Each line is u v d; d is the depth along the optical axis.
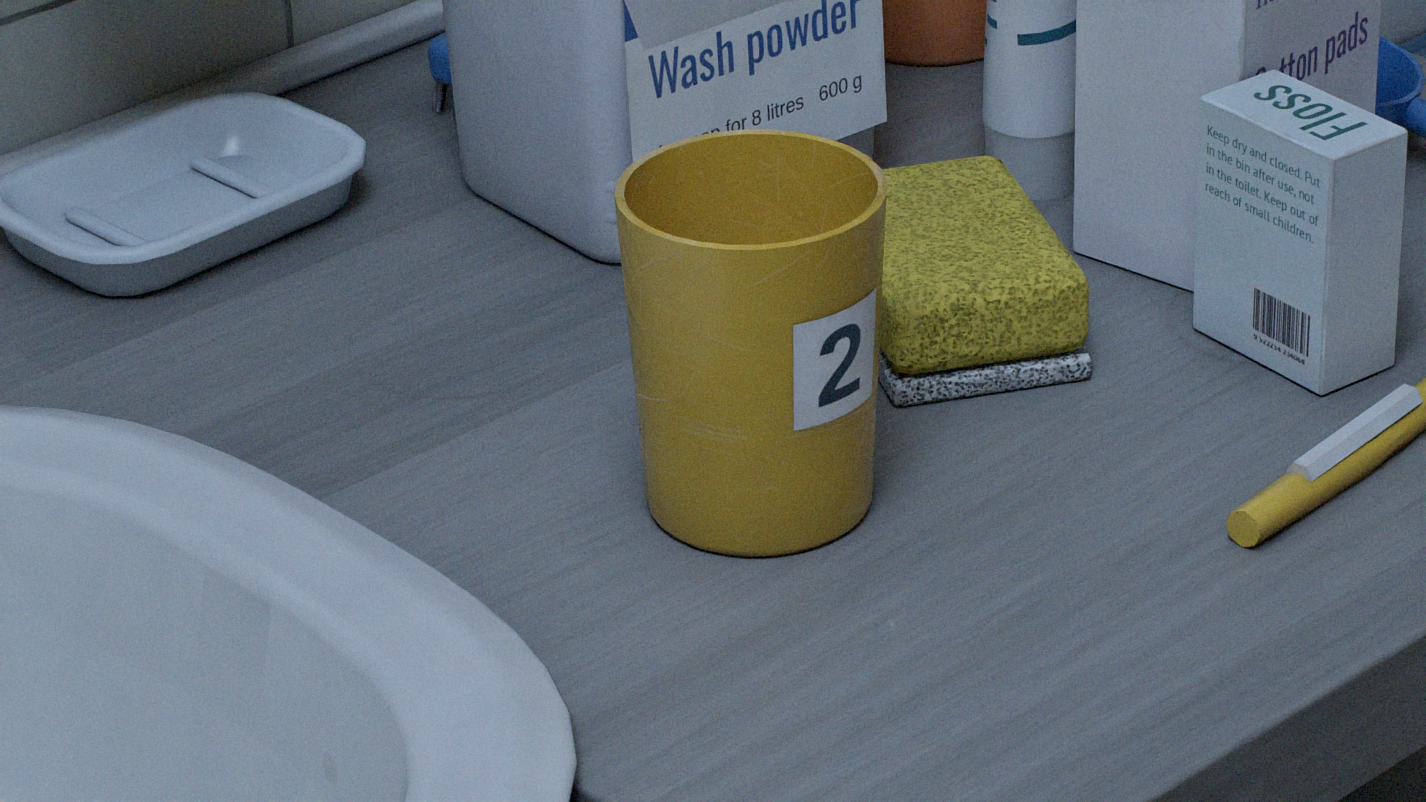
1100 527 1.069
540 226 1.233
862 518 1.077
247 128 1.285
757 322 1.021
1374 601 1.032
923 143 1.284
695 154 1.069
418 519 1.085
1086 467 1.097
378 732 0.998
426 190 1.266
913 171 1.187
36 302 1.206
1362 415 1.089
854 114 1.240
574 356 1.164
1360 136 1.102
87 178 1.255
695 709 0.998
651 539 1.071
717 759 0.978
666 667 1.015
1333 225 1.101
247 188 1.255
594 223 1.207
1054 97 1.227
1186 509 1.076
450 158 1.286
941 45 1.330
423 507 1.090
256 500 1.069
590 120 1.188
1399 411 1.095
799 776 0.970
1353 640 1.016
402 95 1.330
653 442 1.059
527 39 1.196
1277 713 0.987
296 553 1.047
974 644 1.020
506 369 1.158
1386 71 1.274
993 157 1.196
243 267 1.222
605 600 1.045
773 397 1.033
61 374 1.165
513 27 1.200
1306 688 0.997
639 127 1.186
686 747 0.983
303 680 1.030
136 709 1.086
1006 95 1.228
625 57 1.174
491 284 1.206
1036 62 1.220
